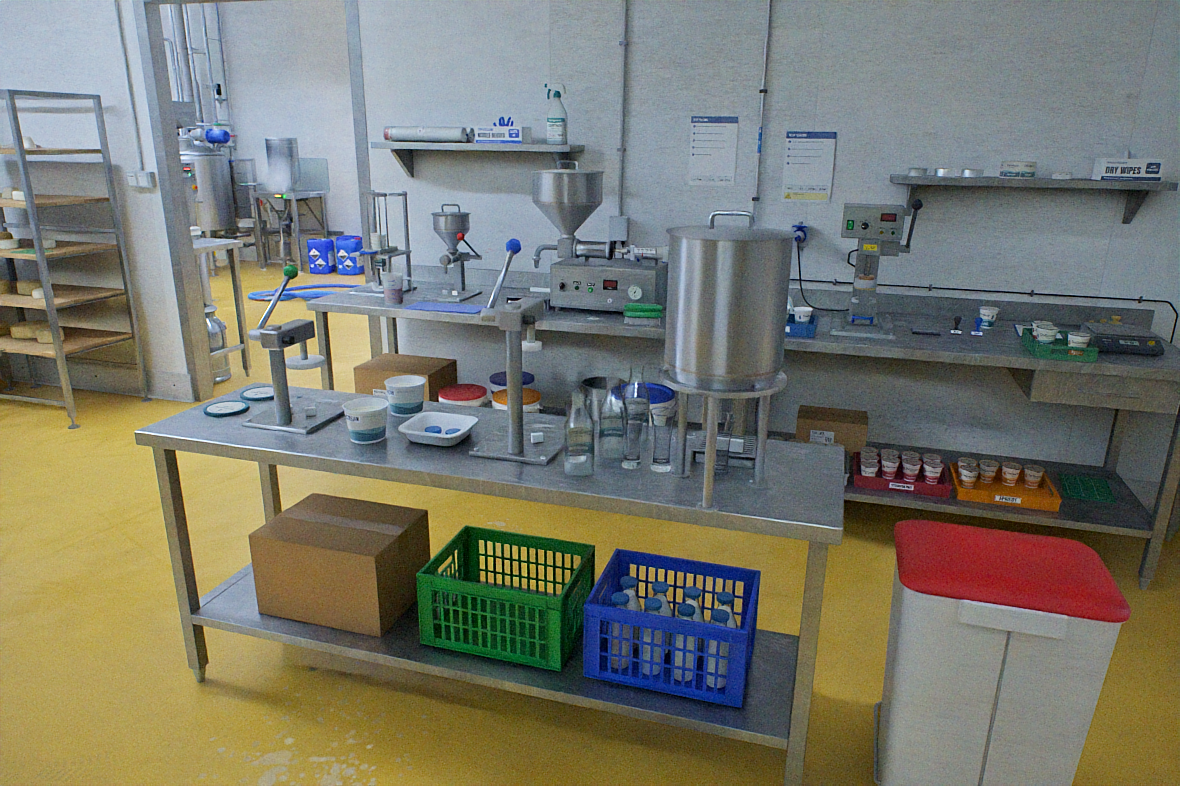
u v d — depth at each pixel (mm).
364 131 4068
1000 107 3246
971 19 3188
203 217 8940
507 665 2105
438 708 2300
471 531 2374
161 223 4594
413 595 2373
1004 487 3220
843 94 3396
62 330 4569
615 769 2086
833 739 2200
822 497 1787
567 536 3301
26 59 4535
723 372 1613
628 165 3740
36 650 2533
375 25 3895
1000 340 3058
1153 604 2866
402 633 2235
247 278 9074
